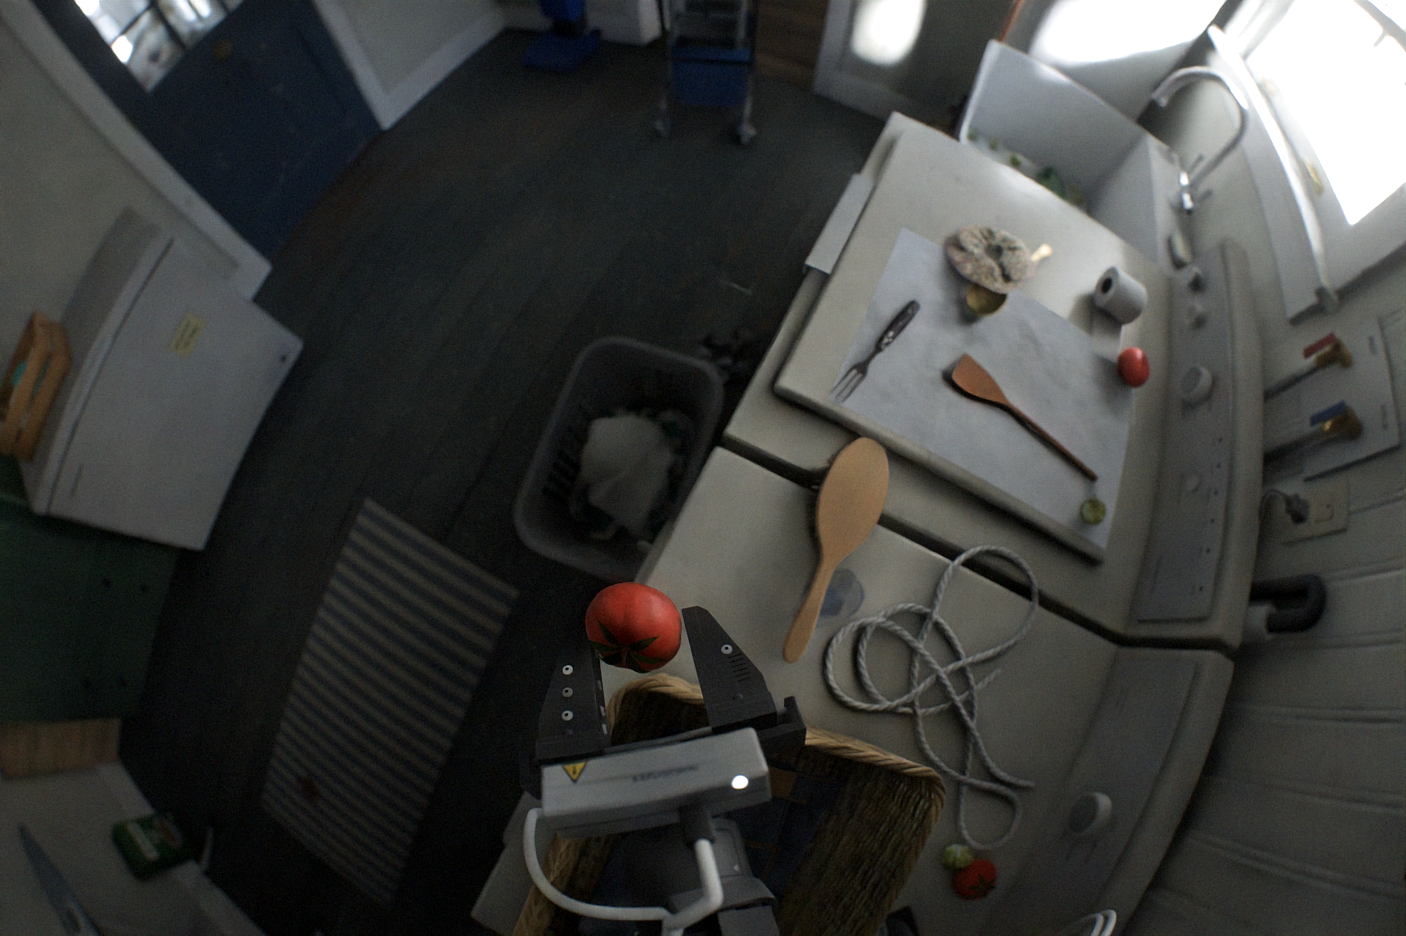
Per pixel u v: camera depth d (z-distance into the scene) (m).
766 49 2.073
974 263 0.637
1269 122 0.469
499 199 1.800
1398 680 0.163
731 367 1.622
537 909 0.356
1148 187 0.852
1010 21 0.904
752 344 1.616
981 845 0.490
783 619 0.568
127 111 0.706
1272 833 0.235
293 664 1.360
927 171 0.706
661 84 1.980
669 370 1.399
